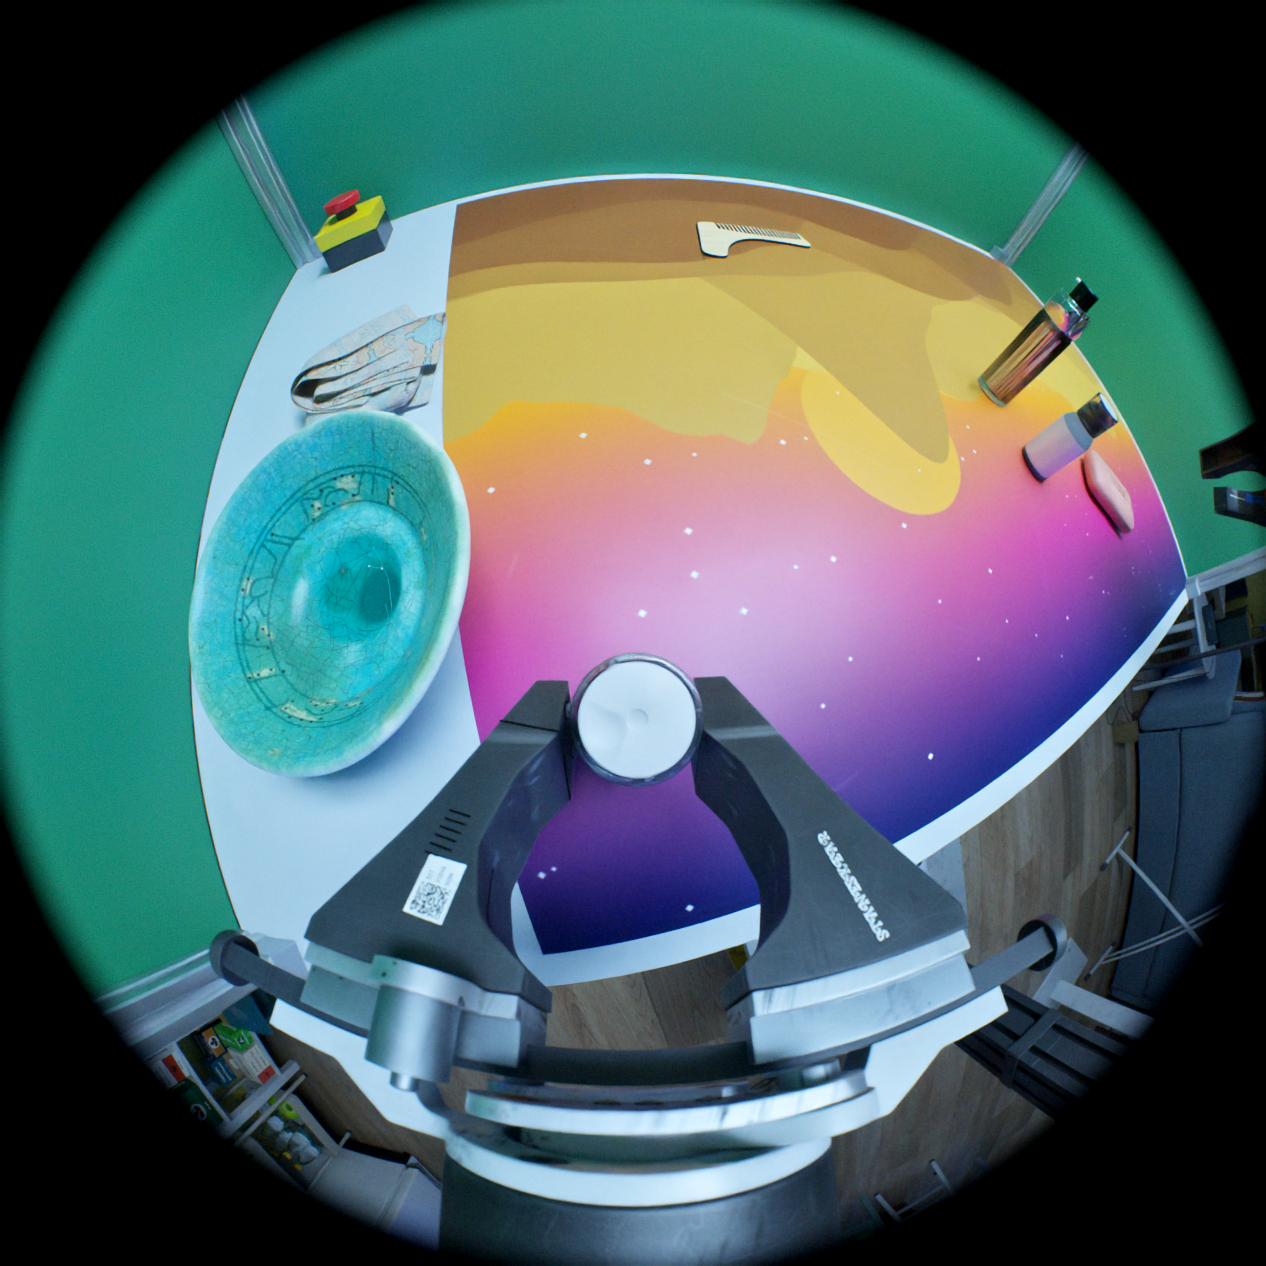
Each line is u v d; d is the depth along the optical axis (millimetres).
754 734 91
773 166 308
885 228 327
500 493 204
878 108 174
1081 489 239
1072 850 847
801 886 58
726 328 240
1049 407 264
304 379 185
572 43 121
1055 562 216
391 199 263
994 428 241
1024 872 840
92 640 93
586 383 222
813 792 75
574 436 213
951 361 256
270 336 243
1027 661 196
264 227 188
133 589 129
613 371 225
